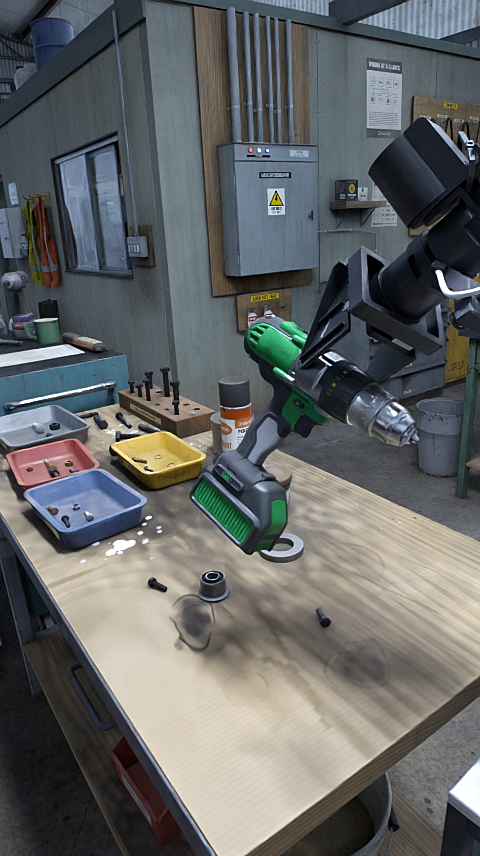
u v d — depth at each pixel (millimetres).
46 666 1563
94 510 1056
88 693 1463
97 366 1771
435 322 531
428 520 963
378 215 4152
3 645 1972
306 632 718
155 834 1095
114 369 1806
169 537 957
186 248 3345
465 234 434
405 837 1070
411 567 837
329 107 3665
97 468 1158
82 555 918
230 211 3315
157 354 3698
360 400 533
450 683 624
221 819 493
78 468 1248
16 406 1594
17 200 5552
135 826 1121
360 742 560
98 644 717
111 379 1809
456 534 915
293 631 721
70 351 1895
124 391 1650
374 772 550
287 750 556
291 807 500
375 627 719
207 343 3597
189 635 725
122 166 3482
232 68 3130
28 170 5055
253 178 3265
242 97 3276
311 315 4030
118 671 671
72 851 1286
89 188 4073
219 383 1122
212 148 3253
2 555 1547
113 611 778
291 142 3488
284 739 569
